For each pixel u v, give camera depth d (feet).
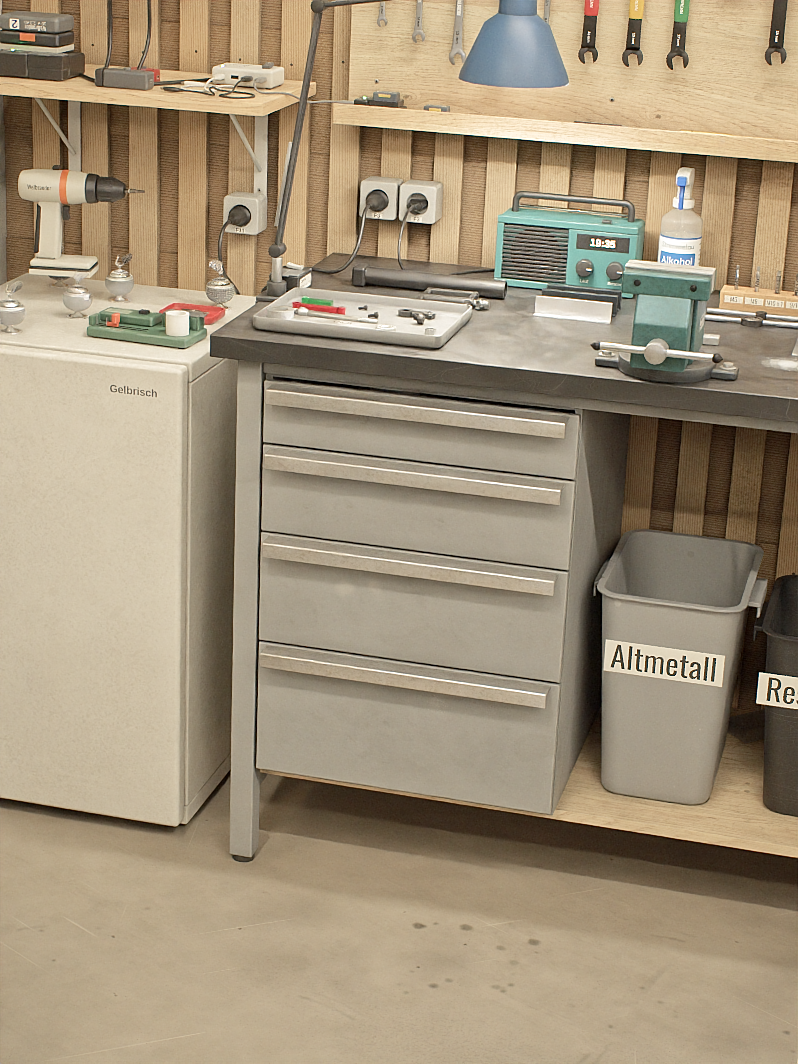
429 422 10.388
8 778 11.929
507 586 10.557
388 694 11.047
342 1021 10.167
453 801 11.304
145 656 11.448
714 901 11.433
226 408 11.647
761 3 11.289
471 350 10.422
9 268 13.116
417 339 10.401
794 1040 10.181
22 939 10.752
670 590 11.919
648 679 11.039
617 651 11.023
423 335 10.387
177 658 11.406
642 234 11.692
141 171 12.635
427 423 10.512
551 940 10.969
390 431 10.577
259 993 10.369
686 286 9.738
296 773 11.341
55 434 11.162
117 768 11.721
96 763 11.746
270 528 10.919
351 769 11.246
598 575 11.362
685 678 10.979
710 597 11.869
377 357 10.312
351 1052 9.921
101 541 11.294
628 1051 10.030
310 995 10.372
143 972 10.505
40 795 11.910
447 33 11.774
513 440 10.423
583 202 11.673
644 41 11.510
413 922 11.082
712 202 11.816
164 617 11.341
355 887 11.407
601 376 10.062
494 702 10.903
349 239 12.434
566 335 10.794
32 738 11.803
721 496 12.406
